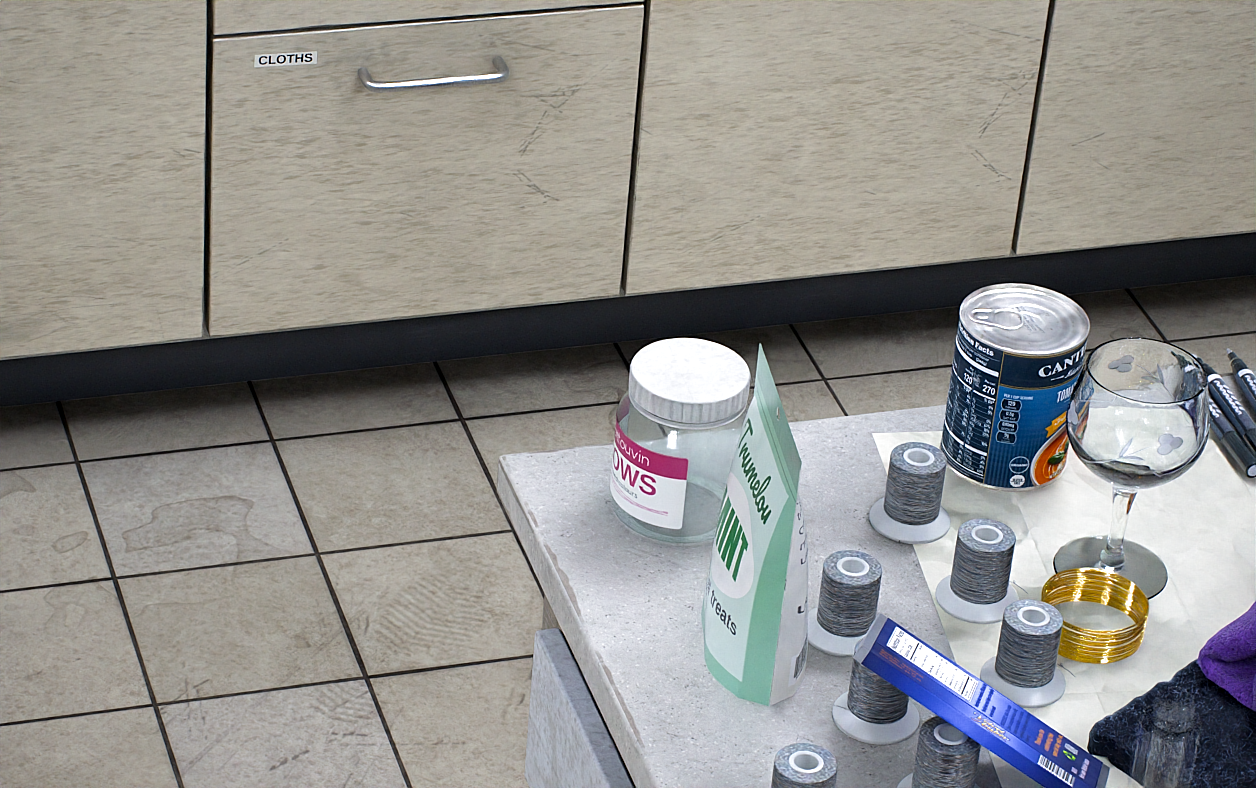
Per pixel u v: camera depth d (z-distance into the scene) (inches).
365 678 141.13
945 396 160.27
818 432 100.98
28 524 147.65
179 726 137.94
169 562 146.27
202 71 144.44
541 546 95.82
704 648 92.47
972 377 97.96
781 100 153.37
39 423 153.49
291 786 135.58
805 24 151.60
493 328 159.46
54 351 149.69
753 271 157.91
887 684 89.36
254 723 138.41
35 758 135.81
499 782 136.65
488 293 154.45
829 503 98.24
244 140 146.77
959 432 99.12
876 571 92.41
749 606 89.50
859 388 160.29
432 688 140.93
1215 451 101.64
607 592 94.26
